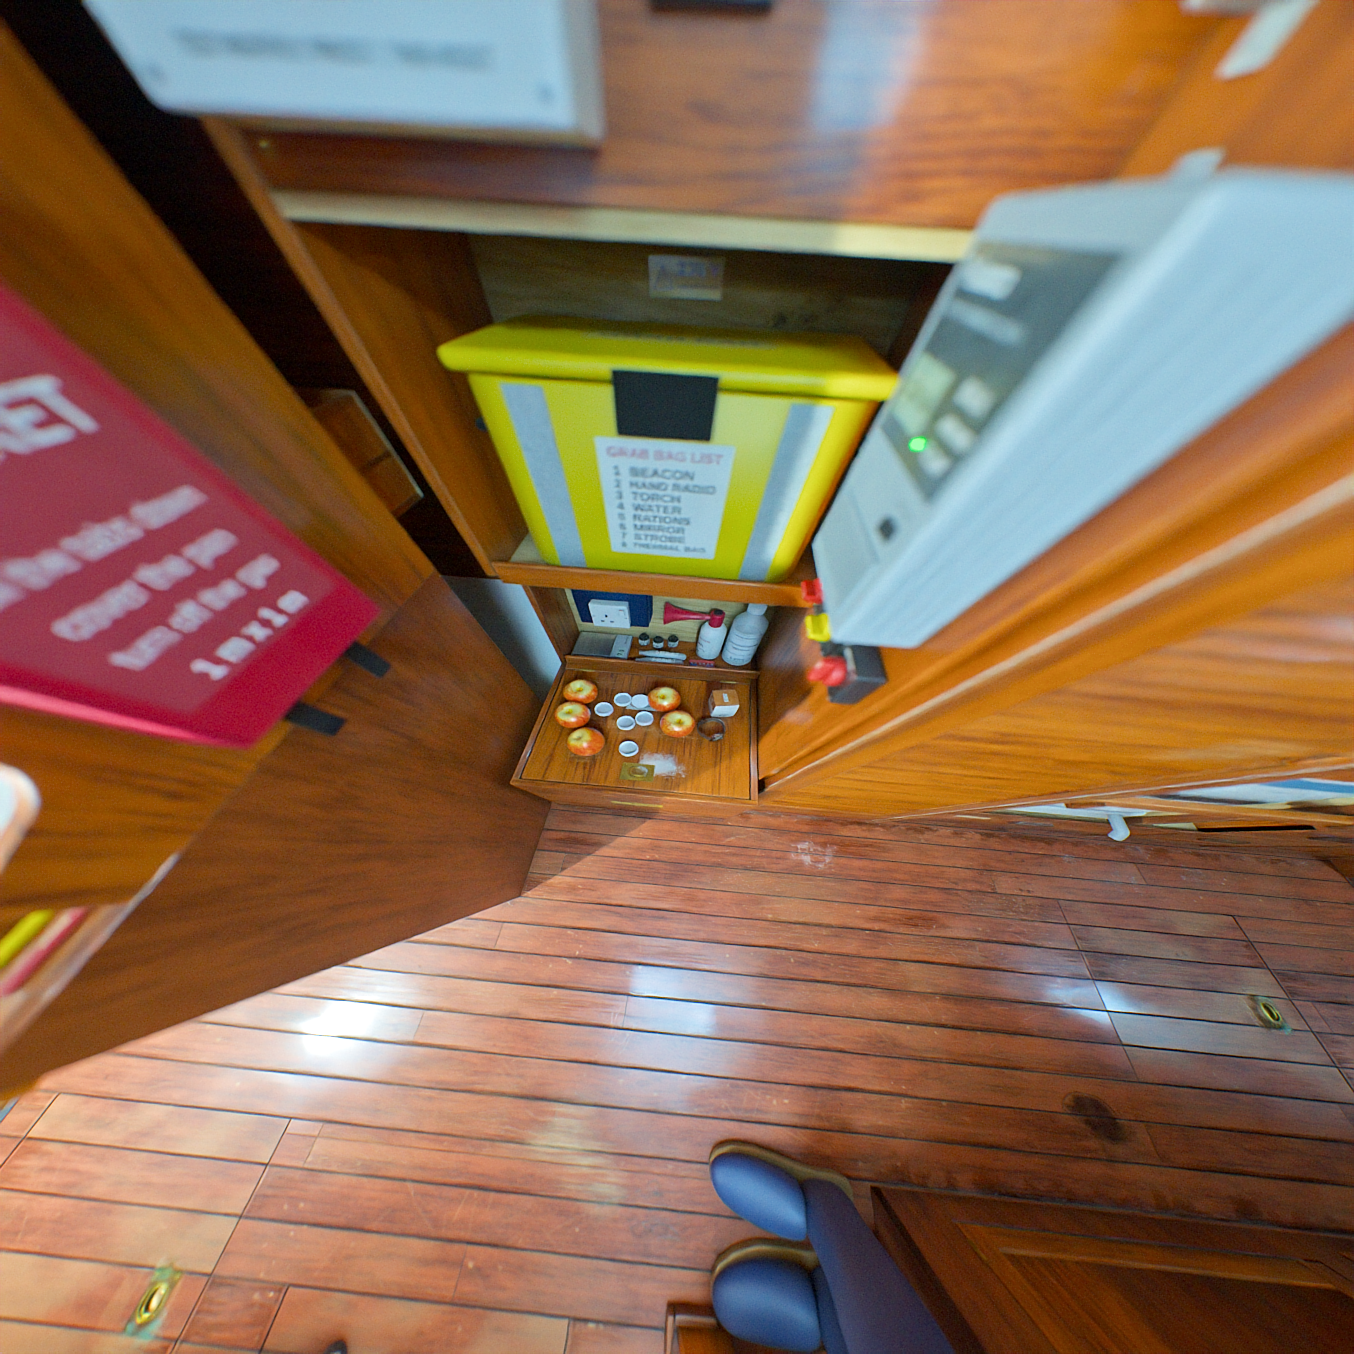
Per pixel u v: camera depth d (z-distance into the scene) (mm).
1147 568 172
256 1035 809
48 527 166
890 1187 714
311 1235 656
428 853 562
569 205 224
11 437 155
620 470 413
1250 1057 849
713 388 325
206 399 246
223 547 228
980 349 177
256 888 324
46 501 165
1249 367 127
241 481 271
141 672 202
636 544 513
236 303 473
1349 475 121
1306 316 115
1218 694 261
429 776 537
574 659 924
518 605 1002
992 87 179
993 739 389
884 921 987
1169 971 943
